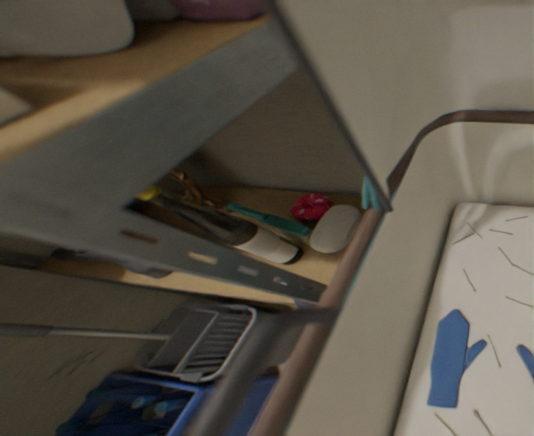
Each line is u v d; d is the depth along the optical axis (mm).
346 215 501
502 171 386
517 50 231
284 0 89
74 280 589
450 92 277
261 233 419
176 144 170
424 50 224
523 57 237
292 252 484
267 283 247
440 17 204
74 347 599
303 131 448
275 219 493
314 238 472
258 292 471
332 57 117
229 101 199
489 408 277
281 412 141
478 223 425
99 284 626
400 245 265
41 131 127
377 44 166
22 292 526
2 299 506
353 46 130
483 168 385
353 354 198
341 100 129
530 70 249
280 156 527
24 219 119
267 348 124
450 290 358
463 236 411
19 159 117
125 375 637
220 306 772
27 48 171
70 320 589
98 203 140
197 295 819
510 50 231
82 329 511
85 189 136
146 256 161
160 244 167
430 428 269
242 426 733
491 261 382
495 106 298
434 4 178
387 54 179
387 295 246
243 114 428
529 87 268
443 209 412
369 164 164
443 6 182
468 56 240
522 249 392
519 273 369
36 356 550
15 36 170
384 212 230
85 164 135
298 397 150
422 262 335
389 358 262
